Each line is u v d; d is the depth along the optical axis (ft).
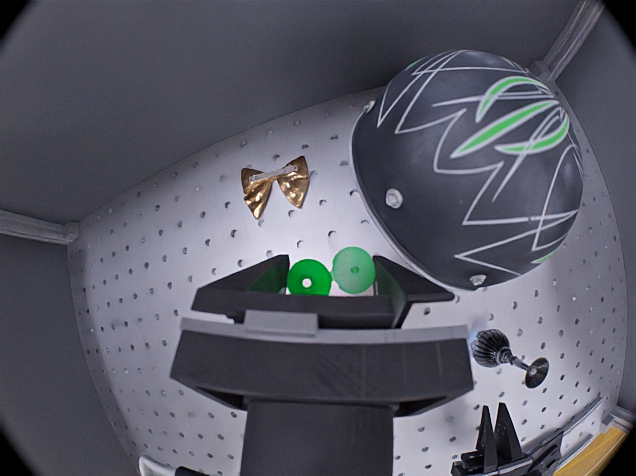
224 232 1.431
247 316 0.272
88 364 1.495
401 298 0.317
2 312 0.793
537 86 0.458
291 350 0.259
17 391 0.645
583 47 0.726
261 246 1.388
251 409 0.259
